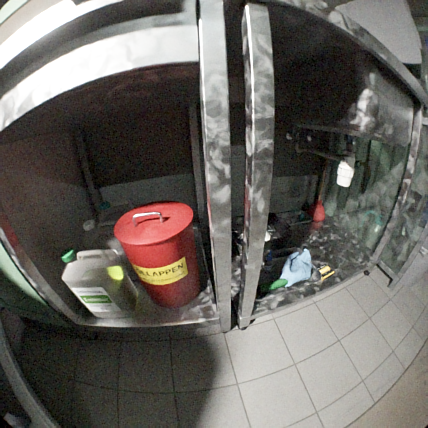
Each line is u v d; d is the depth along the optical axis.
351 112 0.309
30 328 0.348
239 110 0.711
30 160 0.305
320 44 0.236
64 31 0.076
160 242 0.361
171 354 0.439
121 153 0.690
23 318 0.367
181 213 0.440
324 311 0.536
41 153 0.355
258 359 0.417
